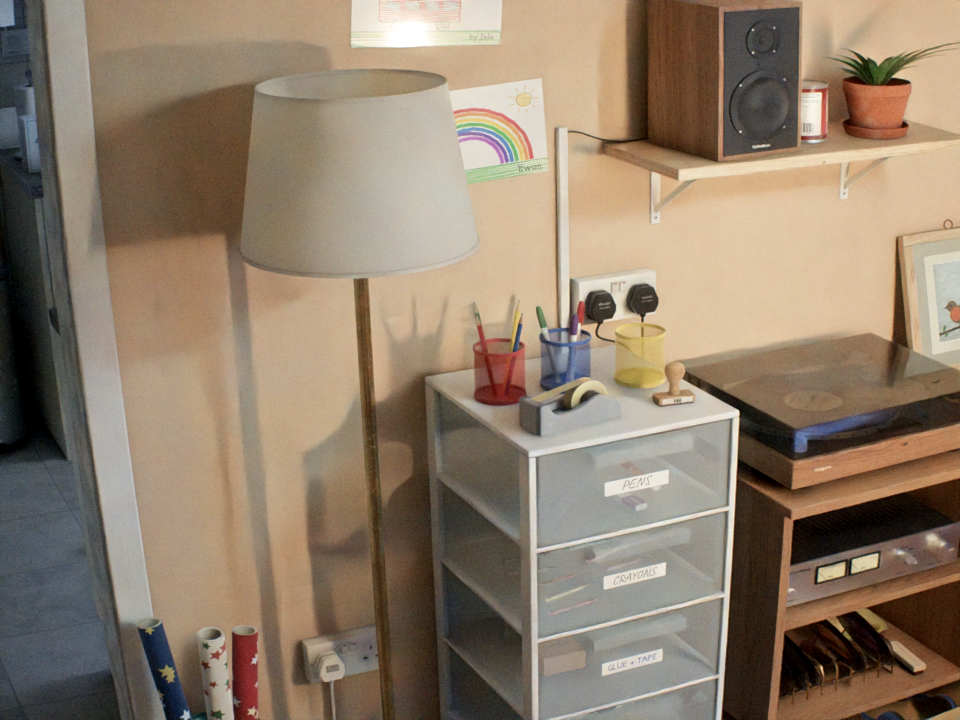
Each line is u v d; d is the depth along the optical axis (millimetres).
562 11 2634
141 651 2688
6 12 4367
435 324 2732
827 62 2884
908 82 2763
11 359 4612
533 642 2535
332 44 2493
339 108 2181
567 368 2643
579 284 2781
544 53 2647
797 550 2784
